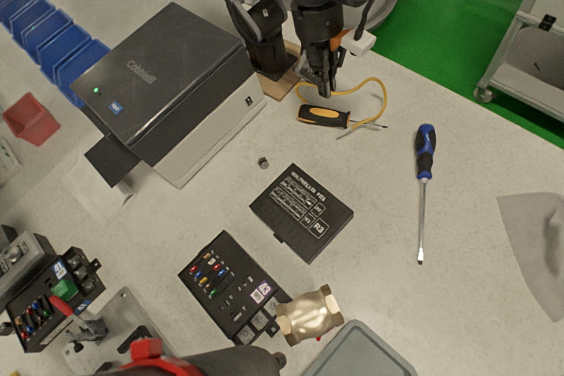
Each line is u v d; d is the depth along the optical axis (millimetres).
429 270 499
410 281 497
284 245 556
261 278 510
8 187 725
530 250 481
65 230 647
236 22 572
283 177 571
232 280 513
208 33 544
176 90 500
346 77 685
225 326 488
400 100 638
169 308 544
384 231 537
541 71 1506
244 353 179
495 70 1492
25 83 878
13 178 734
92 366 512
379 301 493
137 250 600
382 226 541
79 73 795
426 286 490
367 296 499
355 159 601
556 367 416
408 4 2111
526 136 562
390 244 526
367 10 396
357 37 431
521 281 469
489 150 563
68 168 715
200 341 513
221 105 580
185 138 562
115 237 620
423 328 467
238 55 537
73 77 789
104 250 612
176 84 506
